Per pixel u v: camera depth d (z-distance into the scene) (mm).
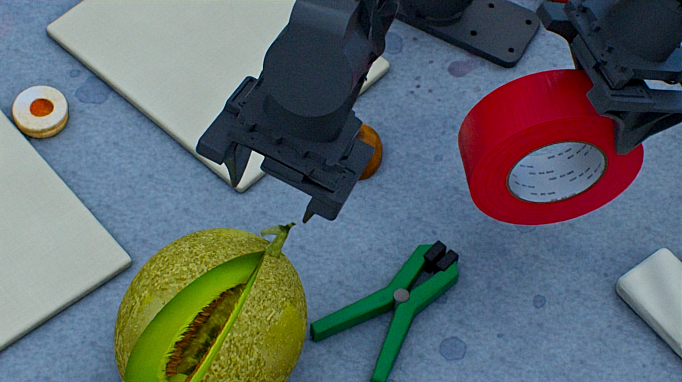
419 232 1381
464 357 1314
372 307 1315
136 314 1182
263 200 1392
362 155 1116
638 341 1331
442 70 1484
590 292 1356
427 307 1339
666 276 1343
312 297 1339
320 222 1382
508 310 1342
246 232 1212
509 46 1491
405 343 1319
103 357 1297
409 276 1332
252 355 1166
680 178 1428
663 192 1419
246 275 1203
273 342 1174
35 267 1328
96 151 1412
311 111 969
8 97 1441
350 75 951
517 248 1377
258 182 1402
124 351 1194
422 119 1451
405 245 1373
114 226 1369
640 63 1136
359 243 1372
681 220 1403
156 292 1174
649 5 1118
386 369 1283
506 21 1508
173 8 1494
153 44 1469
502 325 1333
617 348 1326
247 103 1066
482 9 1515
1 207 1360
